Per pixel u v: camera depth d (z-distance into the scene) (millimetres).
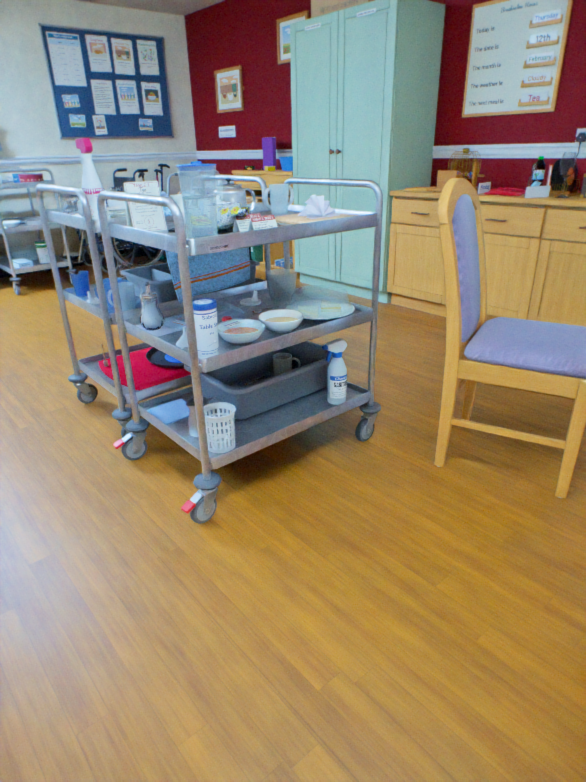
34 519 1728
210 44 5314
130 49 5258
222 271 2168
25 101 4838
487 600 1377
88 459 2058
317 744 1056
